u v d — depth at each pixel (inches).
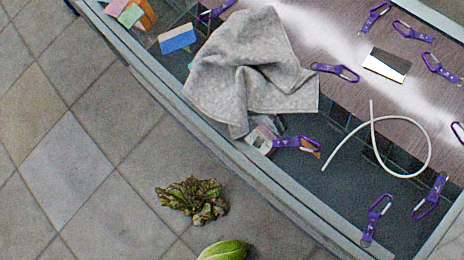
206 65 40.11
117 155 74.94
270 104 38.84
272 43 42.10
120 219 68.52
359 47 41.79
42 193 70.14
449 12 89.29
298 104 38.80
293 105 38.75
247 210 69.97
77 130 77.47
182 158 74.80
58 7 93.94
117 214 68.98
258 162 36.61
